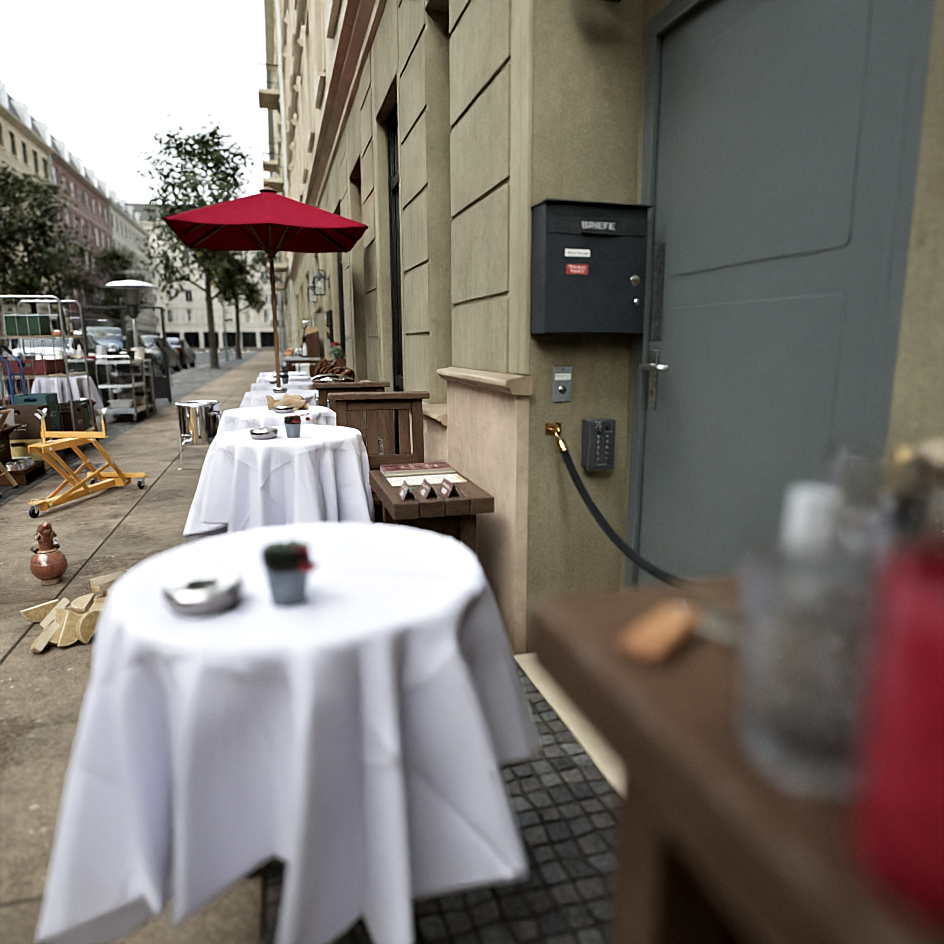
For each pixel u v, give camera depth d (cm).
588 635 48.0
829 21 144.7
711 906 47.5
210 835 87.1
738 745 34.7
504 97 225.0
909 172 126.7
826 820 29.1
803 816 29.4
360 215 673.2
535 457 230.5
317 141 807.1
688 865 46.0
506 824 97.3
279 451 260.8
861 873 26.1
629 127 217.3
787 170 159.9
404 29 371.6
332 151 775.4
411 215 382.2
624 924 50.5
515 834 97.2
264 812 94.3
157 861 93.7
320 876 88.5
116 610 97.1
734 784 31.6
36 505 437.5
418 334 386.9
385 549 127.5
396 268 504.8
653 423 225.8
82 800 95.5
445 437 323.4
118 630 94.7
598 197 219.0
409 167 379.9
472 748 96.4
